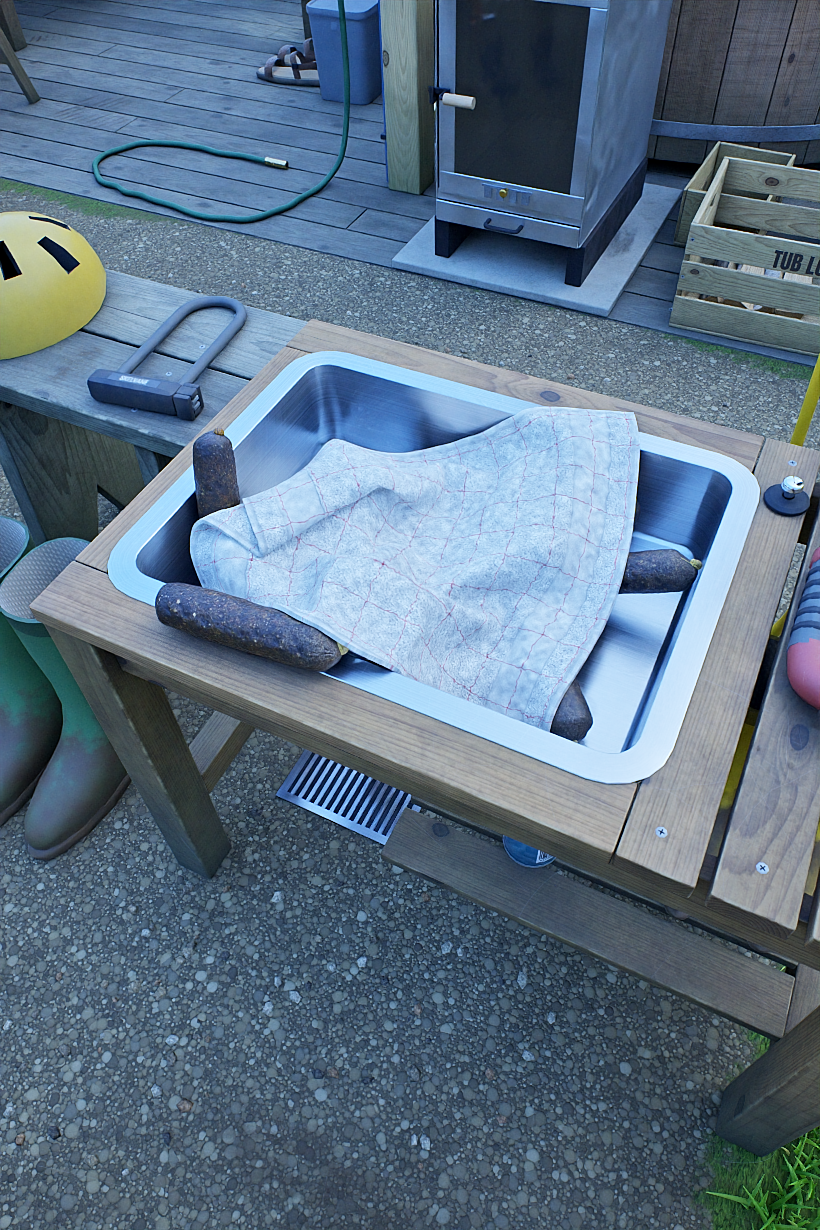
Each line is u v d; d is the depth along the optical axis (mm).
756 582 774
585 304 2028
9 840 1242
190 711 1372
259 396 961
